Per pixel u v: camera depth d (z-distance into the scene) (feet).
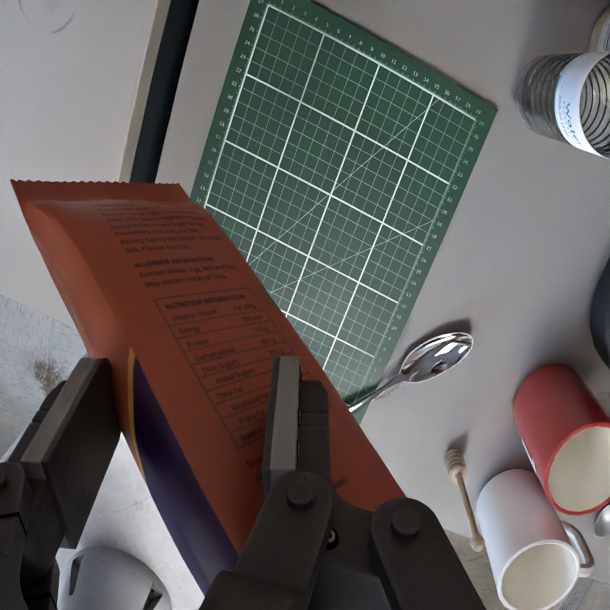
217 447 0.398
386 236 1.444
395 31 1.285
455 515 1.745
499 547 1.471
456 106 1.324
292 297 1.514
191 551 0.370
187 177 1.432
